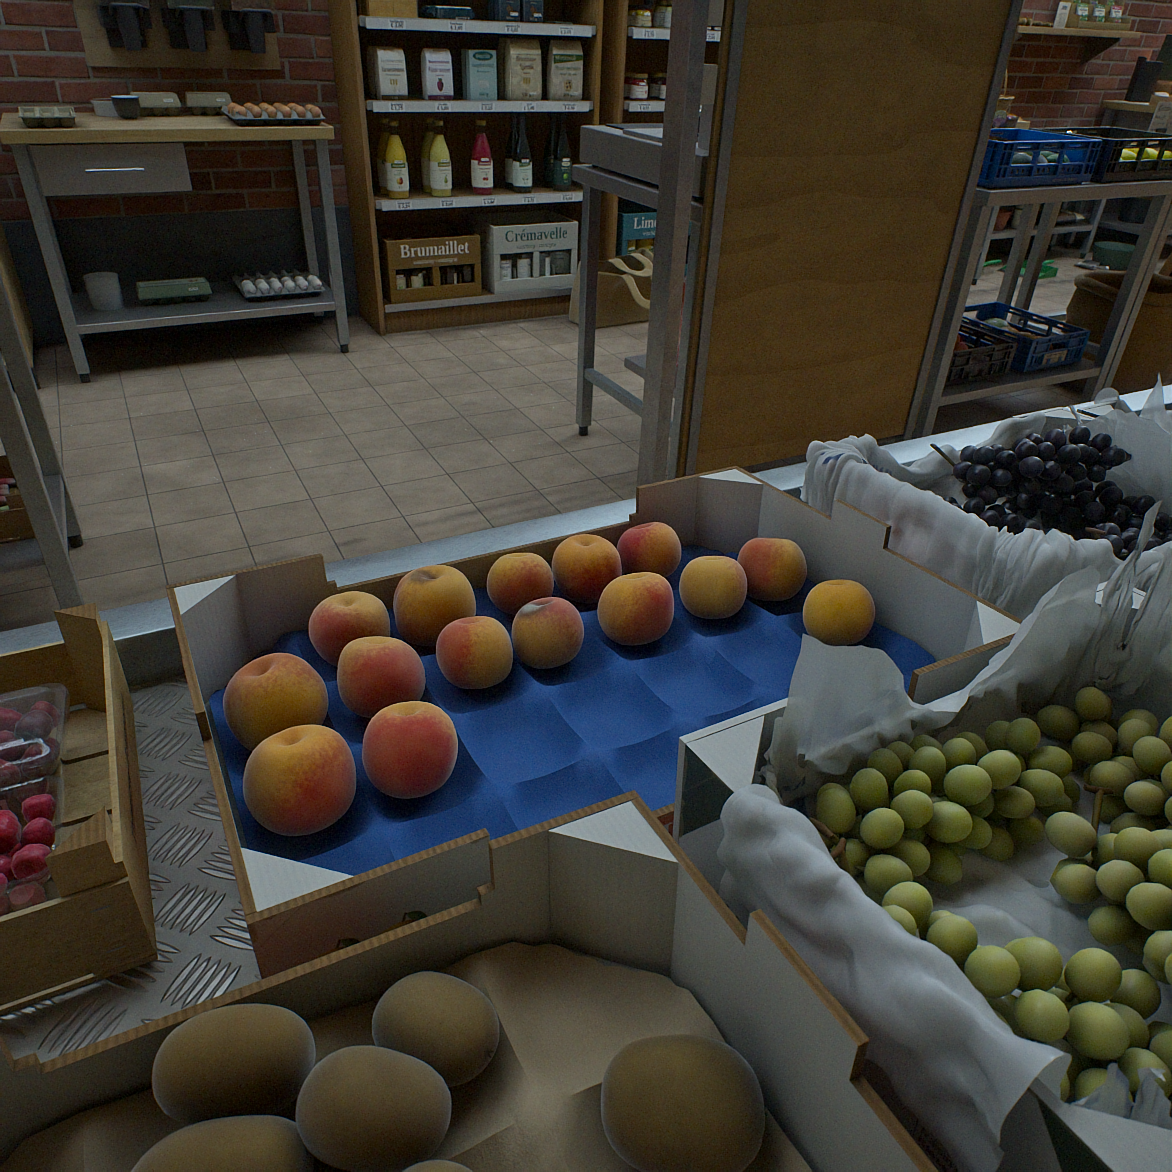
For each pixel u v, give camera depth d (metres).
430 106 3.321
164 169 2.888
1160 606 0.605
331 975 0.439
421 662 0.731
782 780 0.550
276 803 0.575
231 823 0.501
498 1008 0.454
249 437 2.768
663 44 3.924
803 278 2.207
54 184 2.772
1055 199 2.485
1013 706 0.652
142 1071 0.411
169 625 0.773
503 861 0.459
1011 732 0.588
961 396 2.779
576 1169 0.387
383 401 3.065
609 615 0.797
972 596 0.733
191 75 3.208
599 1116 0.413
